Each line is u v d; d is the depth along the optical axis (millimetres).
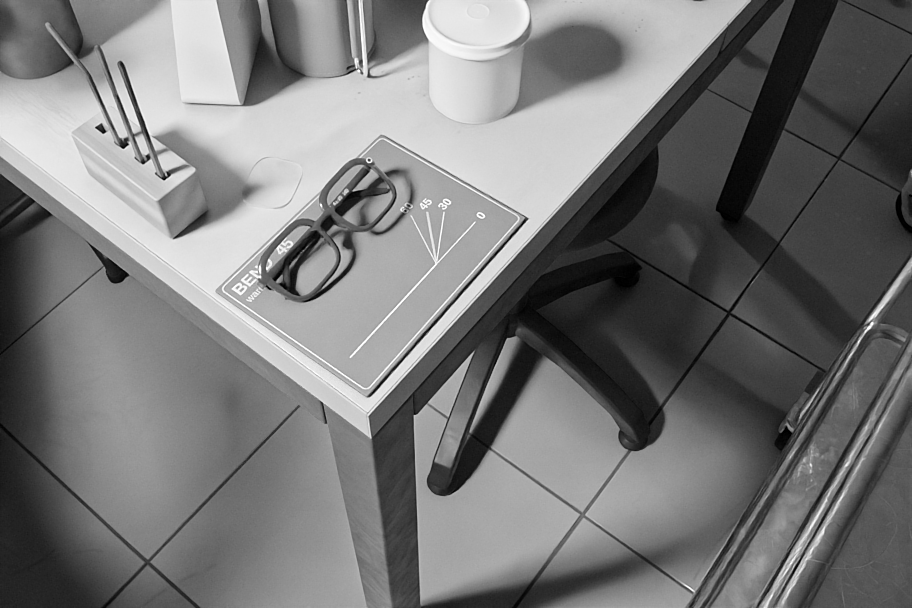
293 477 1416
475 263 696
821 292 1618
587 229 1055
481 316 715
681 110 896
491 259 702
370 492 773
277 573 1335
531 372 1522
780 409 1492
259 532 1368
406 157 752
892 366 657
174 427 1457
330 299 676
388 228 712
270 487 1406
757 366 1535
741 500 1407
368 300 676
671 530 1380
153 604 1306
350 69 805
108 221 716
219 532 1366
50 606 1300
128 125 653
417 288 683
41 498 1388
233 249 703
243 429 1457
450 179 740
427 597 1320
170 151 691
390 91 796
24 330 1548
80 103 784
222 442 1444
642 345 1553
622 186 1079
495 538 1369
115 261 799
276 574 1334
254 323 667
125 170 681
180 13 694
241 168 746
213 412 1472
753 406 1494
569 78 809
